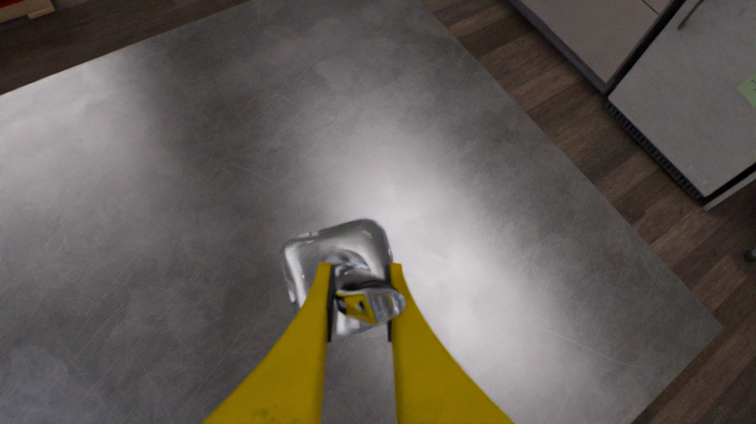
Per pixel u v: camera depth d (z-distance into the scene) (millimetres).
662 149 1802
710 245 1747
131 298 519
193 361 501
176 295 527
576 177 669
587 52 1870
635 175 1834
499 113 697
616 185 1802
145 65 649
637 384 556
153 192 574
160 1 1875
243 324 524
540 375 545
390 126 661
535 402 532
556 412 530
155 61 654
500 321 566
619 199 1777
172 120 619
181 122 619
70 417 464
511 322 567
